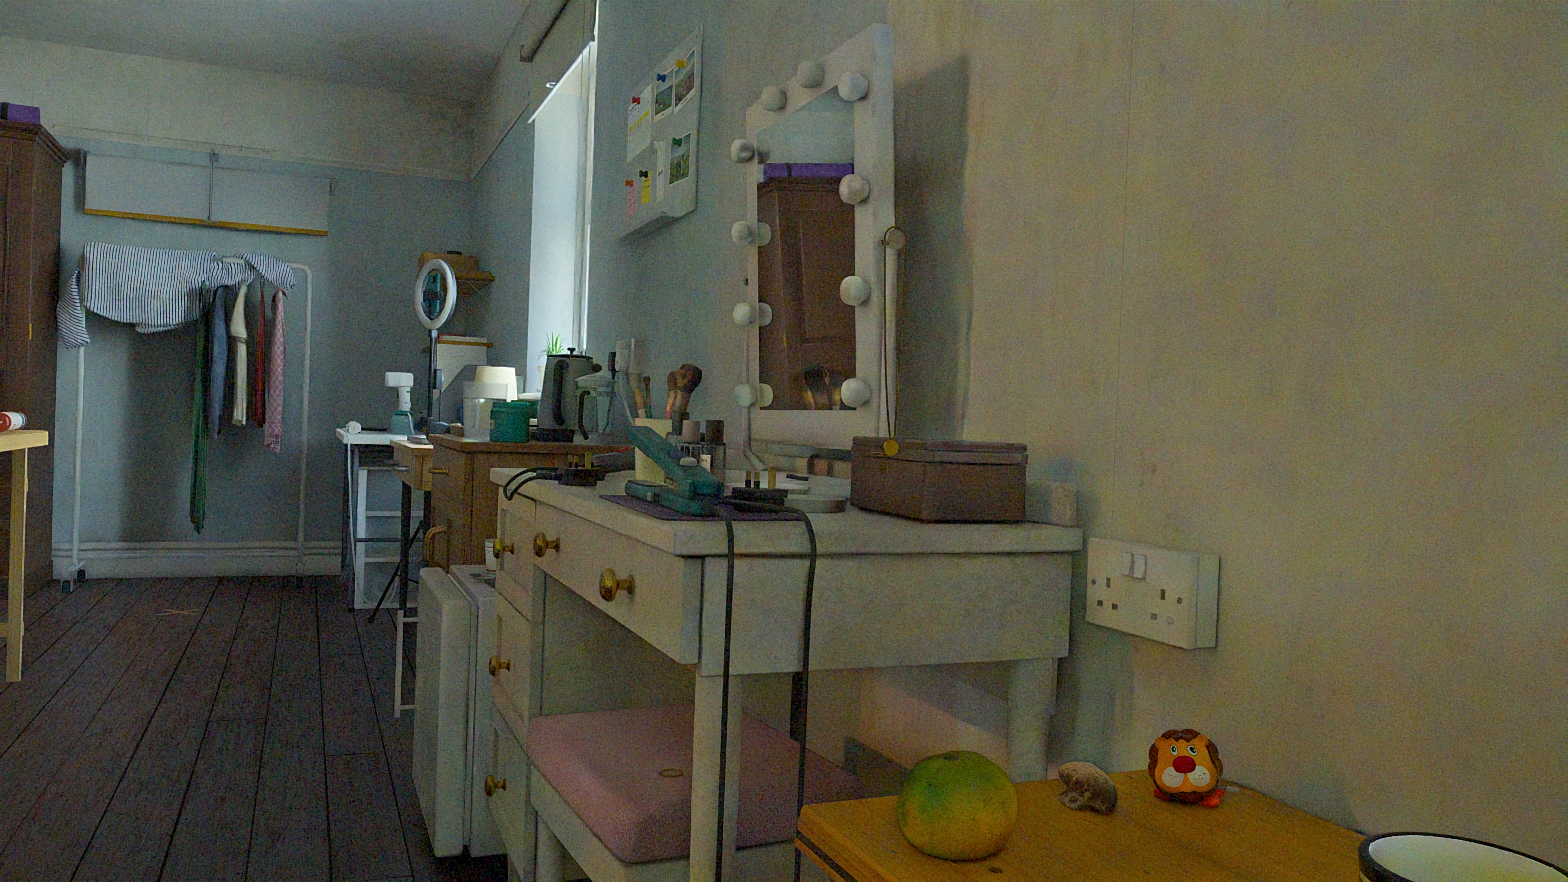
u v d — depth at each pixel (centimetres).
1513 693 77.3
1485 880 48.1
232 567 553.0
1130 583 108.2
